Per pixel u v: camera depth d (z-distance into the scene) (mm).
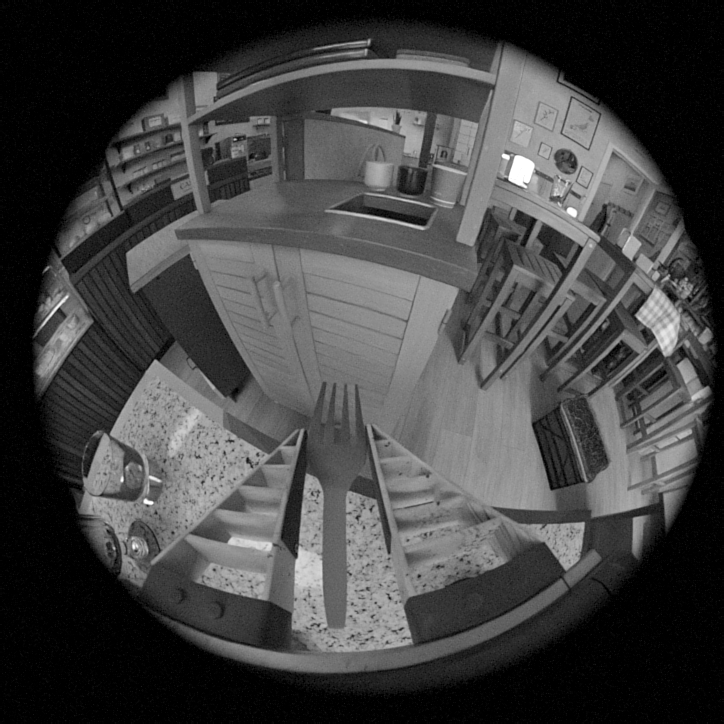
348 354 480
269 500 62
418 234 272
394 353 430
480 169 182
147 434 207
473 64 127
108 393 656
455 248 259
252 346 632
